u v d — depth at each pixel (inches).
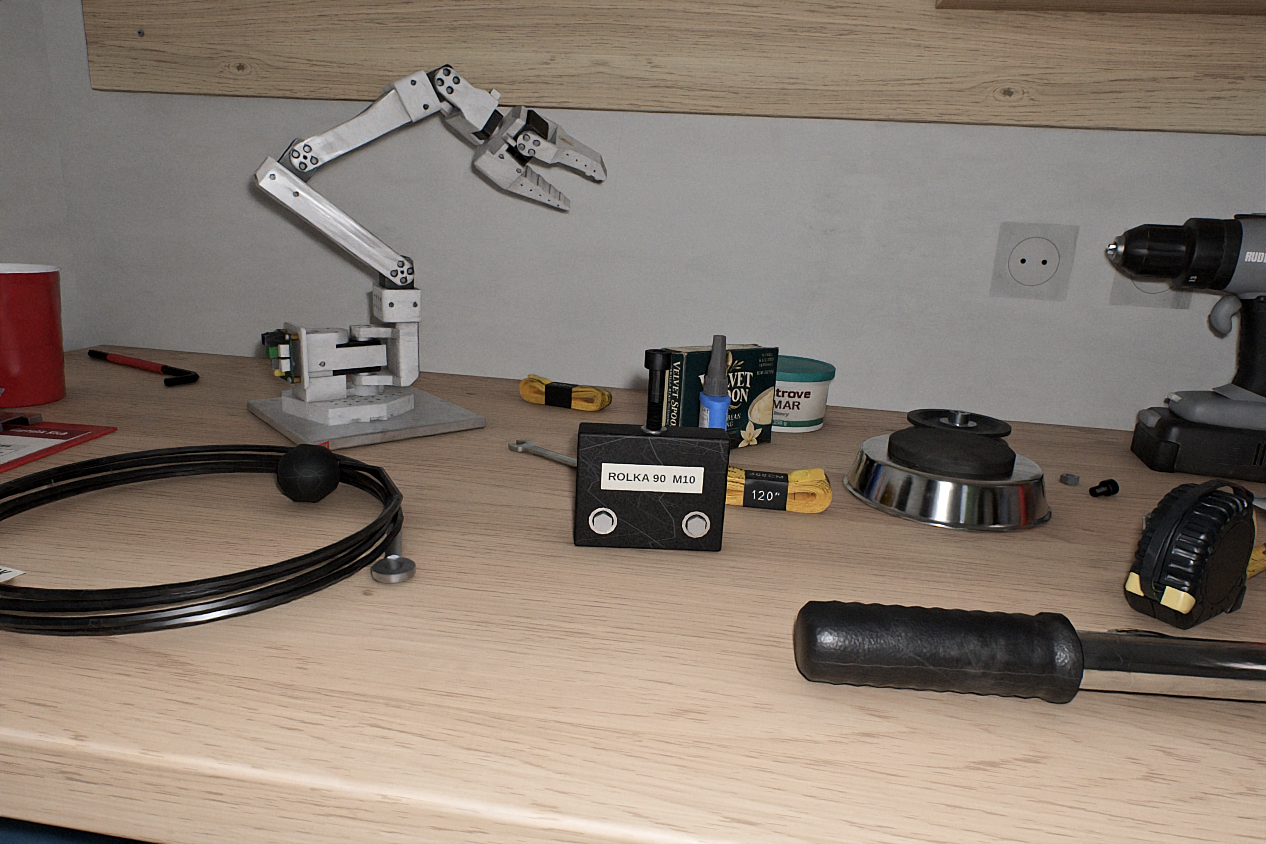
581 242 35.28
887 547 19.92
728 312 35.09
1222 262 26.15
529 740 11.97
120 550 17.46
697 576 17.74
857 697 13.52
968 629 13.30
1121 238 27.63
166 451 21.57
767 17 30.79
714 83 31.65
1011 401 34.24
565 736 12.11
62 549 17.36
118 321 39.65
